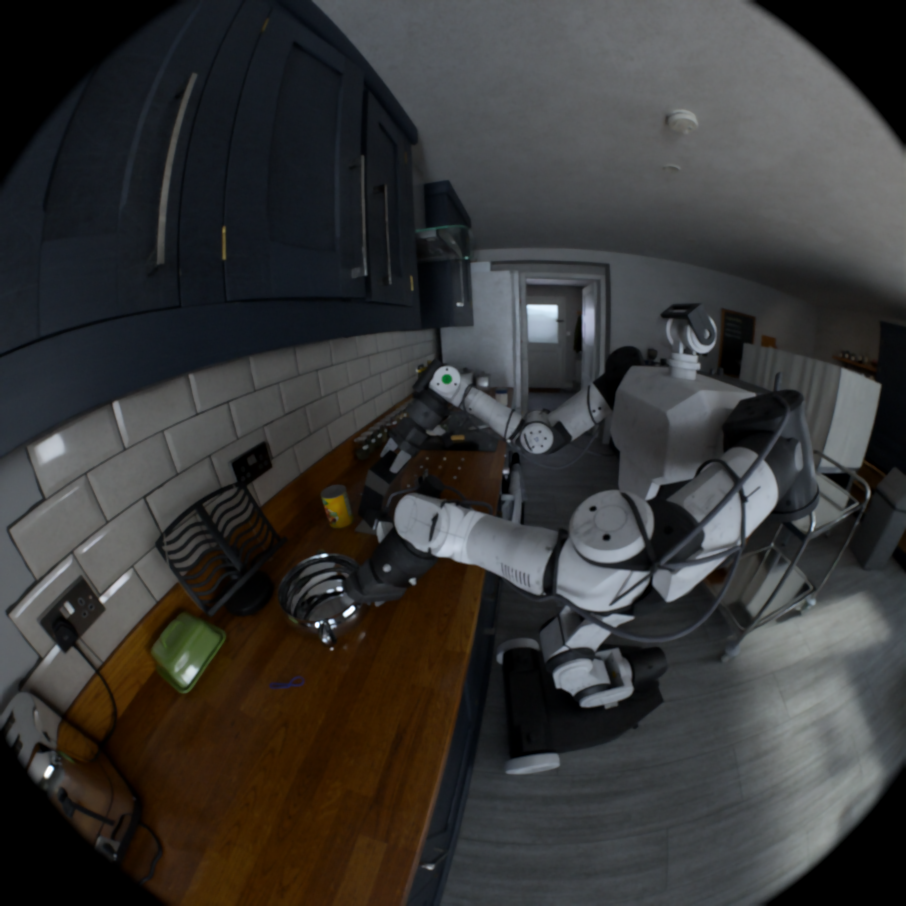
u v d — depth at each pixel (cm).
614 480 273.3
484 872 33.9
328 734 30.6
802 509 21.1
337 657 44.4
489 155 97.4
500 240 251.6
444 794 42.7
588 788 61.3
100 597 23.9
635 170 91.6
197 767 17.3
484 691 101.8
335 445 111.5
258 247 31.3
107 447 29.4
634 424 47.7
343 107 32.7
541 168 107.6
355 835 16.1
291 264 38.3
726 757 50.0
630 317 288.6
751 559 125.3
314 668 41.7
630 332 295.7
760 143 31.6
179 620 36.6
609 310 295.6
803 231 69.9
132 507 35.0
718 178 70.3
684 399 35.6
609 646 107.9
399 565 42.5
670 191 102.2
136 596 32.3
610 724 75.1
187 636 35.2
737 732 57.7
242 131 18.7
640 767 63.2
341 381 112.7
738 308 245.2
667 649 112.0
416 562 42.3
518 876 31.0
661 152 69.0
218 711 28.7
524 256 284.6
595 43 21.5
